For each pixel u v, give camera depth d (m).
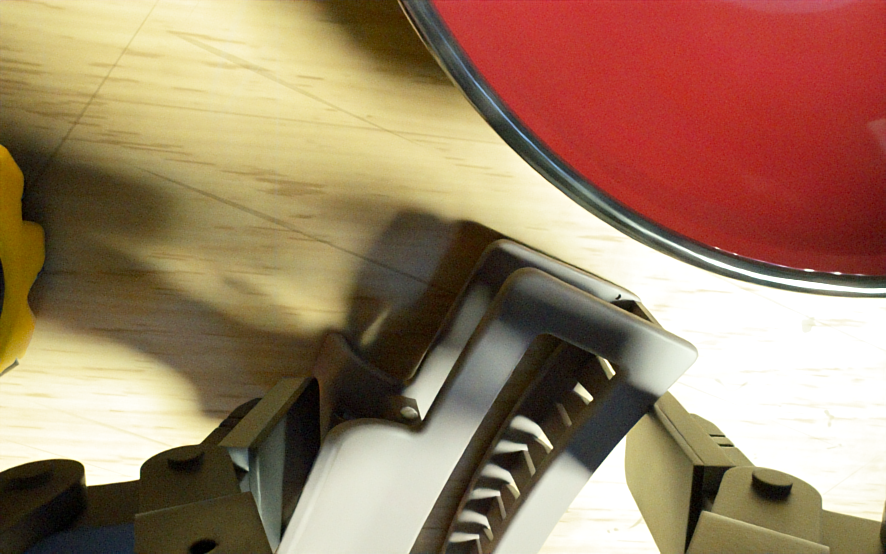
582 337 0.107
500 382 0.109
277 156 0.121
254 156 0.120
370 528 0.120
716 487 0.090
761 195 0.090
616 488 0.154
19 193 0.109
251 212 0.125
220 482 0.080
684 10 0.097
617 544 0.161
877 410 0.148
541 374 0.135
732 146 0.094
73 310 0.131
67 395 0.139
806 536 0.070
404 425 0.114
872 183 0.092
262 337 0.135
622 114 0.089
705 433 0.101
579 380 0.134
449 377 0.110
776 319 0.138
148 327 0.133
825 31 0.099
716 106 0.096
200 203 0.123
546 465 0.119
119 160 0.120
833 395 0.146
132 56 0.113
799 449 0.152
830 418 0.148
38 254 0.119
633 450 0.123
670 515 0.099
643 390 0.112
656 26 0.096
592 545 0.161
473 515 0.149
